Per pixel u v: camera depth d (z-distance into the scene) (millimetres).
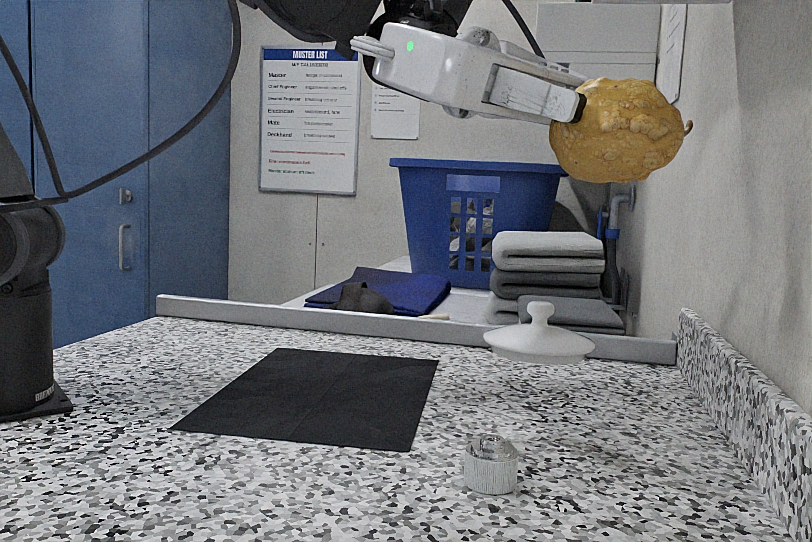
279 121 2137
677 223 841
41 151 1803
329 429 481
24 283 477
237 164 2194
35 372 485
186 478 396
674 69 930
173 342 704
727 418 497
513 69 415
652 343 707
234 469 411
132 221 1770
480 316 1185
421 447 459
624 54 1146
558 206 1998
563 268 1064
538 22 1169
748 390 451
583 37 1157
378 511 368
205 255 2081
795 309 418
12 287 462
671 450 476
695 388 608
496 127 2009
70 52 1751
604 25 1147
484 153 2025
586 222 1986
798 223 424
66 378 569
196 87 1958
